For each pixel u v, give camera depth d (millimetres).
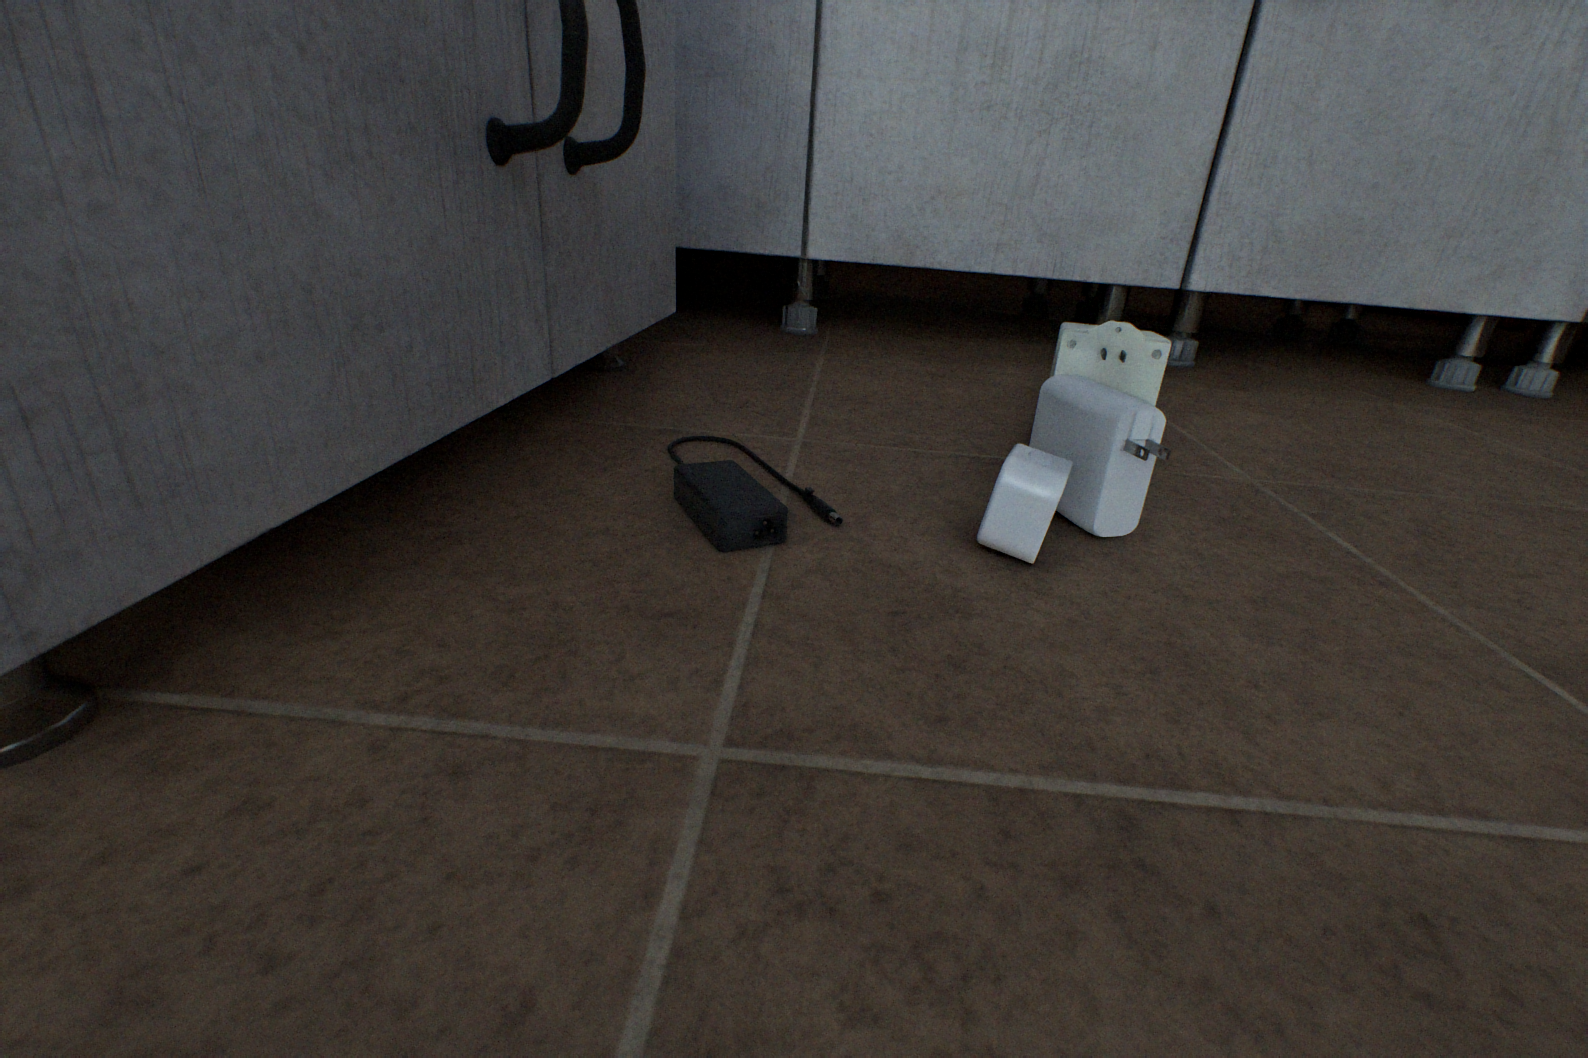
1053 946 172
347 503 370
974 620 309
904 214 836
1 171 146
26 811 185
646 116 564
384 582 302
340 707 230
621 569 327
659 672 259
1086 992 162
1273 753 243
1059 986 163
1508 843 214
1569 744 260
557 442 483
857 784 216
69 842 178
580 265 457
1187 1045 153
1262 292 848
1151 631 312
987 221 834
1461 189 795
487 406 354
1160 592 347
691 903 175
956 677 270
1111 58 765
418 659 255
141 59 172
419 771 207
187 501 195
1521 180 789
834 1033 150
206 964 153
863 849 194
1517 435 725
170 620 266
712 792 208
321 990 150
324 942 160
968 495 449
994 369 839
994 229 837
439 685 243
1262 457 579
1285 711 266
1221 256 835
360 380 260
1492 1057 156
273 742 214
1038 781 223
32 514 158
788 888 181
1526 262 820
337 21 233
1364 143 783
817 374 741
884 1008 156
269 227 214
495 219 346
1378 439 665
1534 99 759
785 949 166
